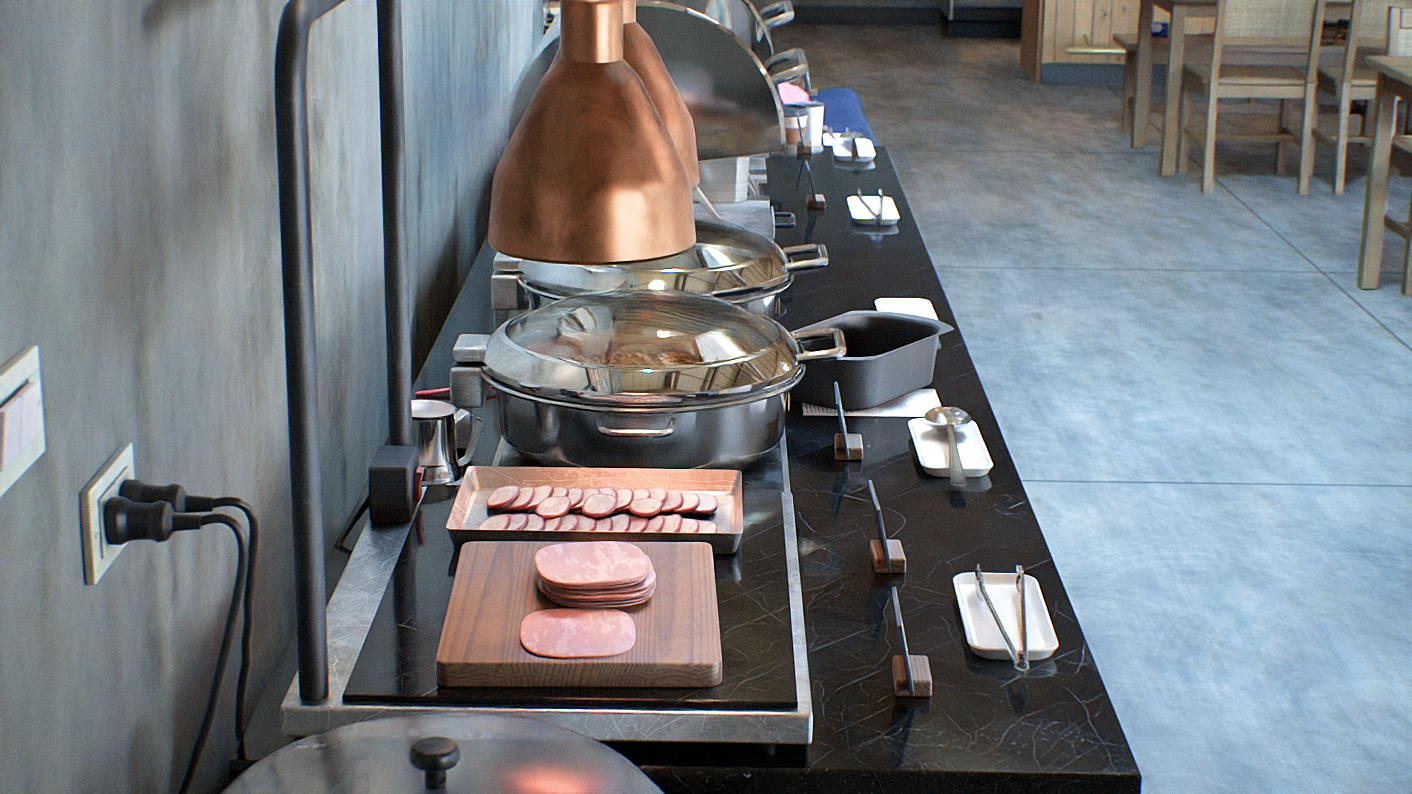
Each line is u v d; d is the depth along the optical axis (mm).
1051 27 11680
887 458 2641
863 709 1947
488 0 4292
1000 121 10548
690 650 1894
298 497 1806
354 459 2771
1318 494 5251
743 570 2143
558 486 2364
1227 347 6551
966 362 3062
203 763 1969
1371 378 6240
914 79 11880
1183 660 4277
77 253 1559
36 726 1480
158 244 1784
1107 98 11294
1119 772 1831
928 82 11777
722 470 2362
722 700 1850
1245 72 8959
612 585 1984
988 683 2004
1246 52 9816
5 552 1410
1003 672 2028
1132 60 10139
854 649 2077
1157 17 11658
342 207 2656
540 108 1825
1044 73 11748
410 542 2209
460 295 3406
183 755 1894
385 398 3025
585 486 2364
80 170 1563
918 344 2889
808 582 2243
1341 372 6297
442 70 3596
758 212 3795
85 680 1594
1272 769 3820
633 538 2176
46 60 1481
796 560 2190
